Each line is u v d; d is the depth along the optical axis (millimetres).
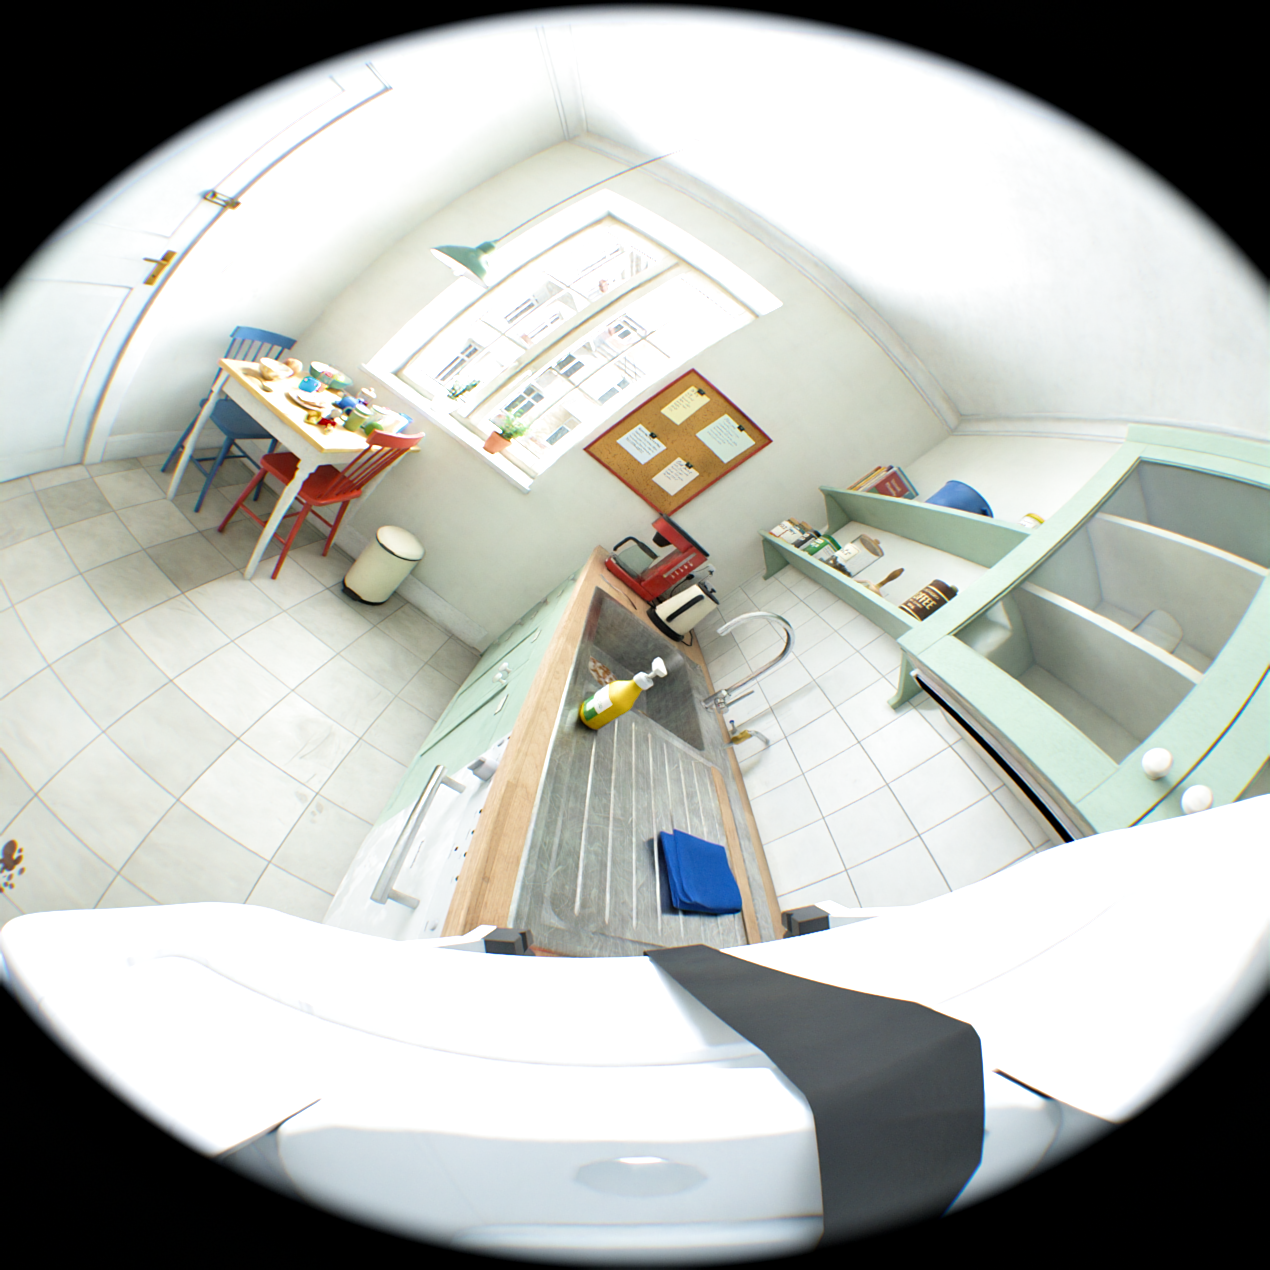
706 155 600
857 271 973
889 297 1012
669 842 567
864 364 1384
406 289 1143
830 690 1025
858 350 1349
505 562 1880
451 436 1545
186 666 809
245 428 1046
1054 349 620
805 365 1411
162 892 368
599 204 1008
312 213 472
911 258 710
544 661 789
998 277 526
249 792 762
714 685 1443
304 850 772
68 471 496
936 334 1030
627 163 770
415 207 775
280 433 932
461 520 1769
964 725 458
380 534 1534
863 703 909
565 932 334
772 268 1149
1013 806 469
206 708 801
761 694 1221
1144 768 180
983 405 1196
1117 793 202
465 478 1670
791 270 1147
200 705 788
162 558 877
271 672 1077
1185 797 126
